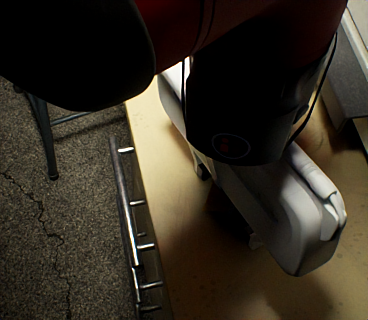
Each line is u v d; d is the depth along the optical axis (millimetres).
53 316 1120
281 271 426
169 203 452
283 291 418
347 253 438
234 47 251
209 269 423
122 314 1130
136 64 156
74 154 1331
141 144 482
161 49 164
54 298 1140
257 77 261
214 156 287
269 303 412
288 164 312
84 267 1179
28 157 1319
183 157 477
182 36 167
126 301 1145
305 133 500
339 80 453
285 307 411
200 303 408
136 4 148
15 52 149
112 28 144
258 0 190
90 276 1169
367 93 447
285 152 307
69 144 1346
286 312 409
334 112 451
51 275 1165
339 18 255
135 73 159
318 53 263
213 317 403
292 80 261
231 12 180
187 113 278
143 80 165
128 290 1157
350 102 441
